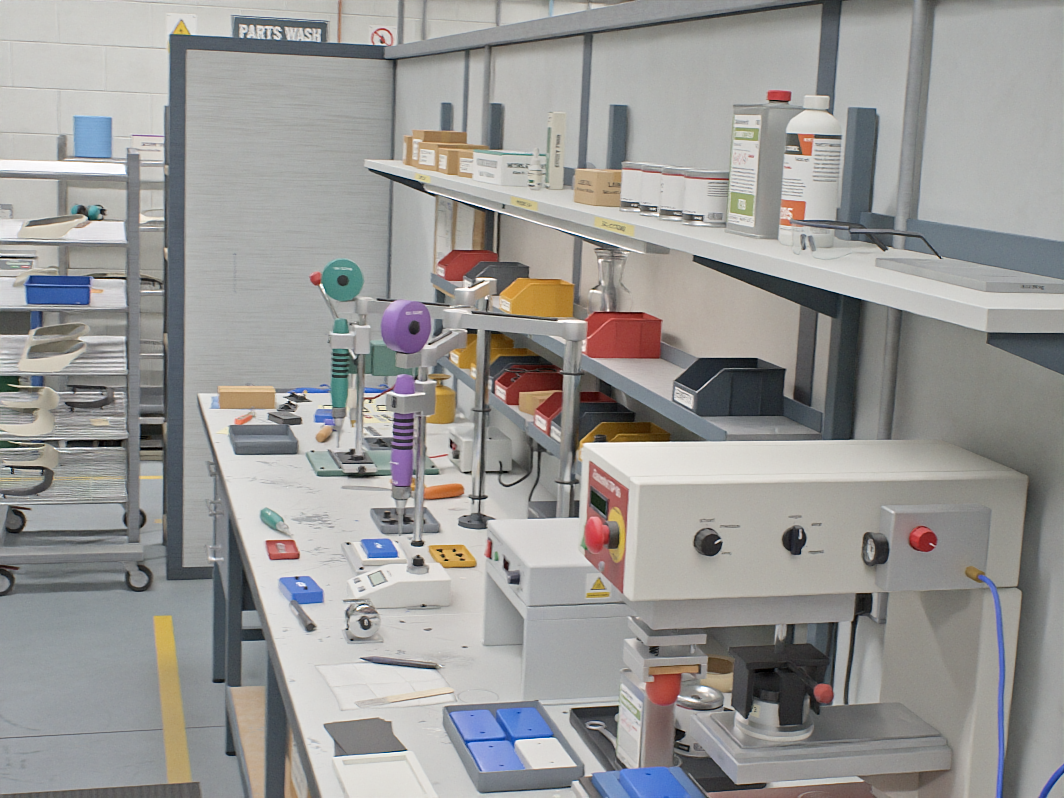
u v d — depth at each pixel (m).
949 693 1.835
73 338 6.029
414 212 5.414
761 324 2.539
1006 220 1.846
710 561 1.678
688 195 2.326
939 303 1.473
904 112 2.023
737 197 2.181
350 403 3.865
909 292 1.528
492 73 4.312
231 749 4.355
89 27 7.917
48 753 4.321
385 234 5.905
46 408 6.043
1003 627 1.774
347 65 5.759
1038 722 1.784
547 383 3.448
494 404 3.516
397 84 5.727
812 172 1.991
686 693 2.222
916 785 1.905
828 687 1.711
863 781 2.065
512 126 4.100
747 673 1.804
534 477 3.895
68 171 5.490
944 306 1.464
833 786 2.044
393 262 5.815
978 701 1.783
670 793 1.802
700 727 1.868
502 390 3.462
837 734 1.832
